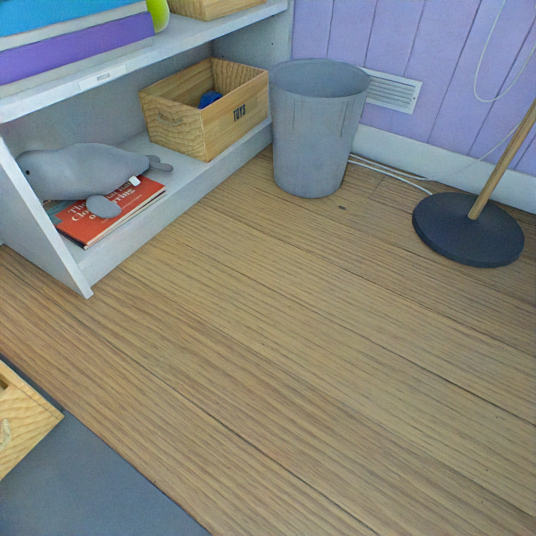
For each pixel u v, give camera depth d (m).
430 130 0.936
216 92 1.001
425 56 0.837
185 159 0.890
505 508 0.487
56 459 0.509
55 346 0.634
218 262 0.779
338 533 0.464
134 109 0.928
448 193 0.939
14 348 0.630
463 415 0.570
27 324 0.663
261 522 0.470
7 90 0.470
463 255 0.786
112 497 0.480
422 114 0.922
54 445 0.521
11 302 0.695
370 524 0.471
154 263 0.773
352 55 0.923
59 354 0.624
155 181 0.795
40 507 0.471
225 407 0.570
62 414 0.543
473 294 0.737
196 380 0.598
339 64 0.870
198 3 0.712
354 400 0.582
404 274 0.769
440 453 0.531
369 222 0.881
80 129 0.824
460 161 0.934
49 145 0.779
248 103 0.932
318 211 0.905
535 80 0.757
